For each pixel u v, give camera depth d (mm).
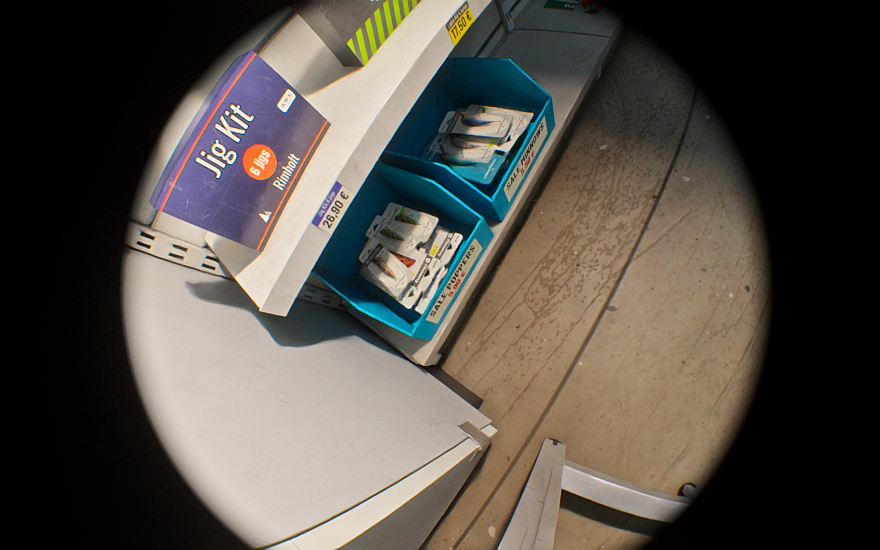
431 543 572
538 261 645
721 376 447
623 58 683
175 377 185
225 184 248
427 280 490
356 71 329
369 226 617
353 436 255
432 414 400
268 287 282
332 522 159
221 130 226
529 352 602
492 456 576
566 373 563
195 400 180
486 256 536
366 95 302
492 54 673
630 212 588
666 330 507
